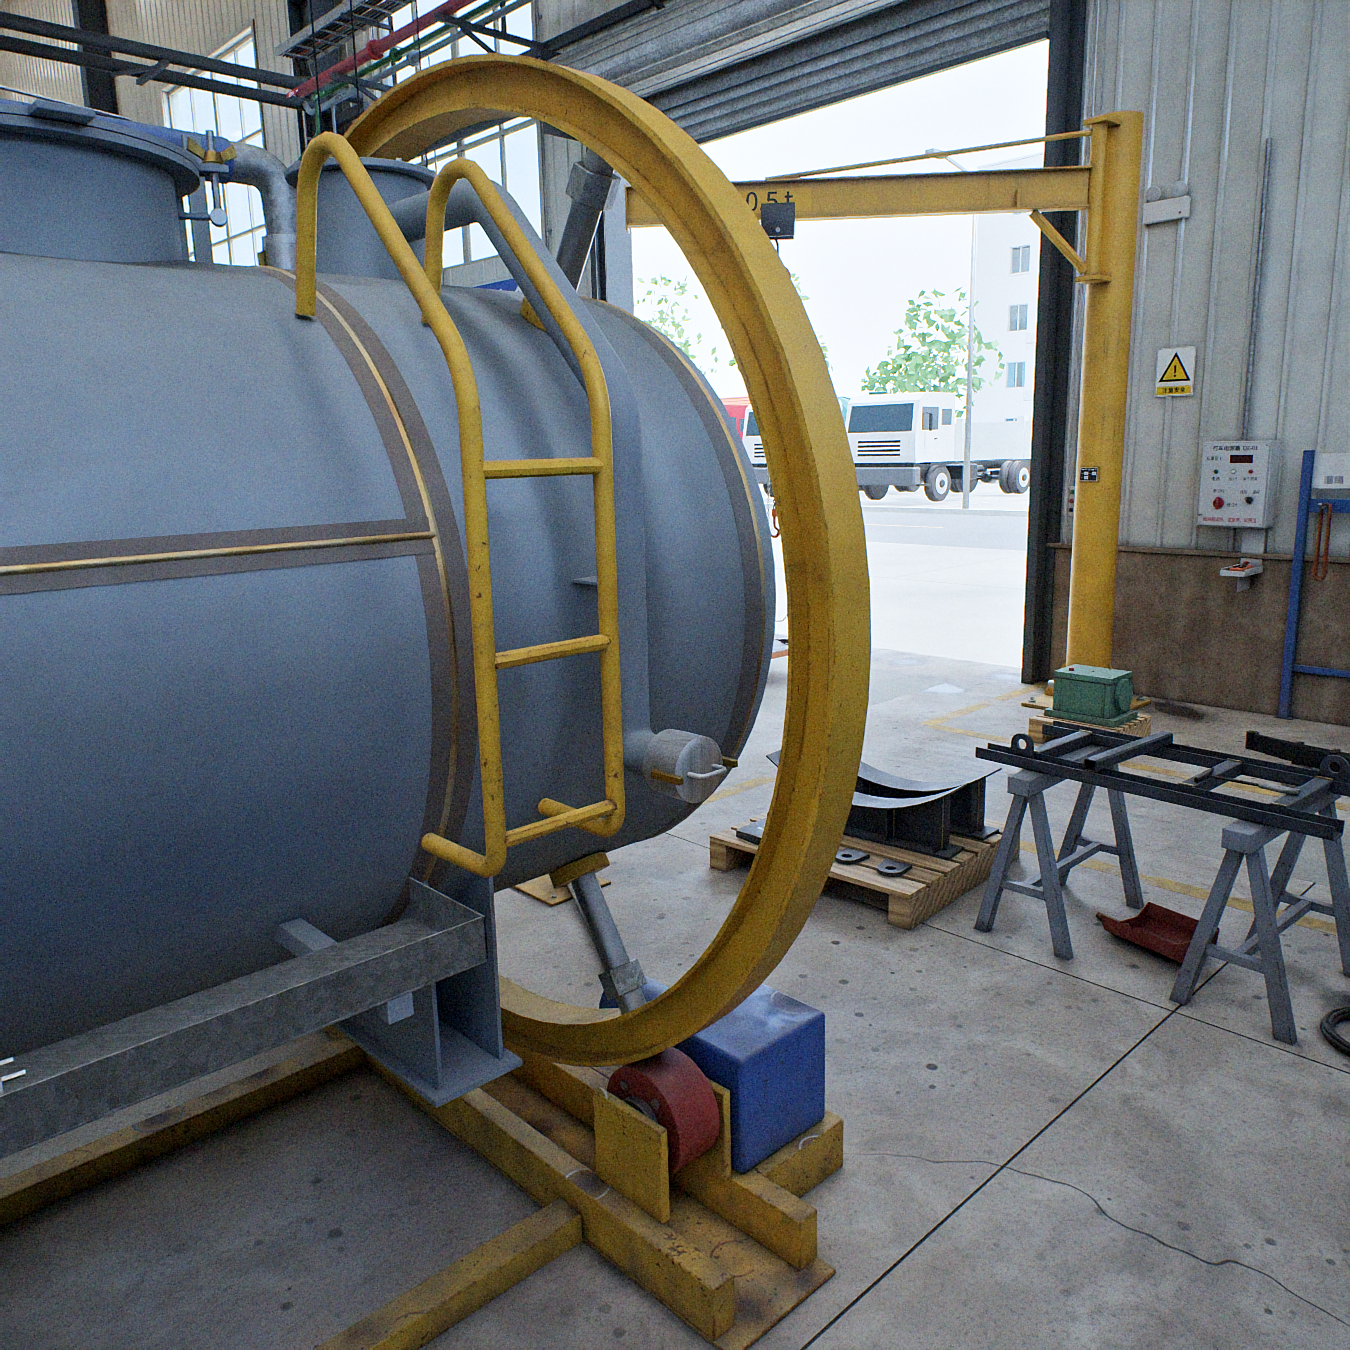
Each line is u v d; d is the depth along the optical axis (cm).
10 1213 249.7
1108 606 679.8
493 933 209.5
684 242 185.8
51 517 138.9
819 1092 256.4
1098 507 666.4
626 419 178.8
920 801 424.1
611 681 174.1
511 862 214.9
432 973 156.5
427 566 173.9
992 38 715.6
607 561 170.1
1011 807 368.7
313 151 167.9
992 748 384.8
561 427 200.1
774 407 181.9
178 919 160.7
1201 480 665.9
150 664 145.0
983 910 383.6
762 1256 232.4
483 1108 267.4
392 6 1117.1
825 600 180.6
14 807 136.2
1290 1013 310.6
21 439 139.9
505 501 186.2
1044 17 688.4
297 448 164.2
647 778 183.3
